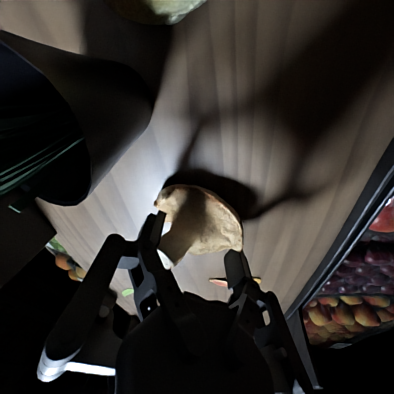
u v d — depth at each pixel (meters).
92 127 0.063
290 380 0.084
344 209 0.150
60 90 0.051
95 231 0.243
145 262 0.095
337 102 0.103
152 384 0.054
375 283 0.358
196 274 0.261
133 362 0.056
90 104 0.062
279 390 0.080
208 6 0.086
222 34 0.093
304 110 0.110
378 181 0.118
